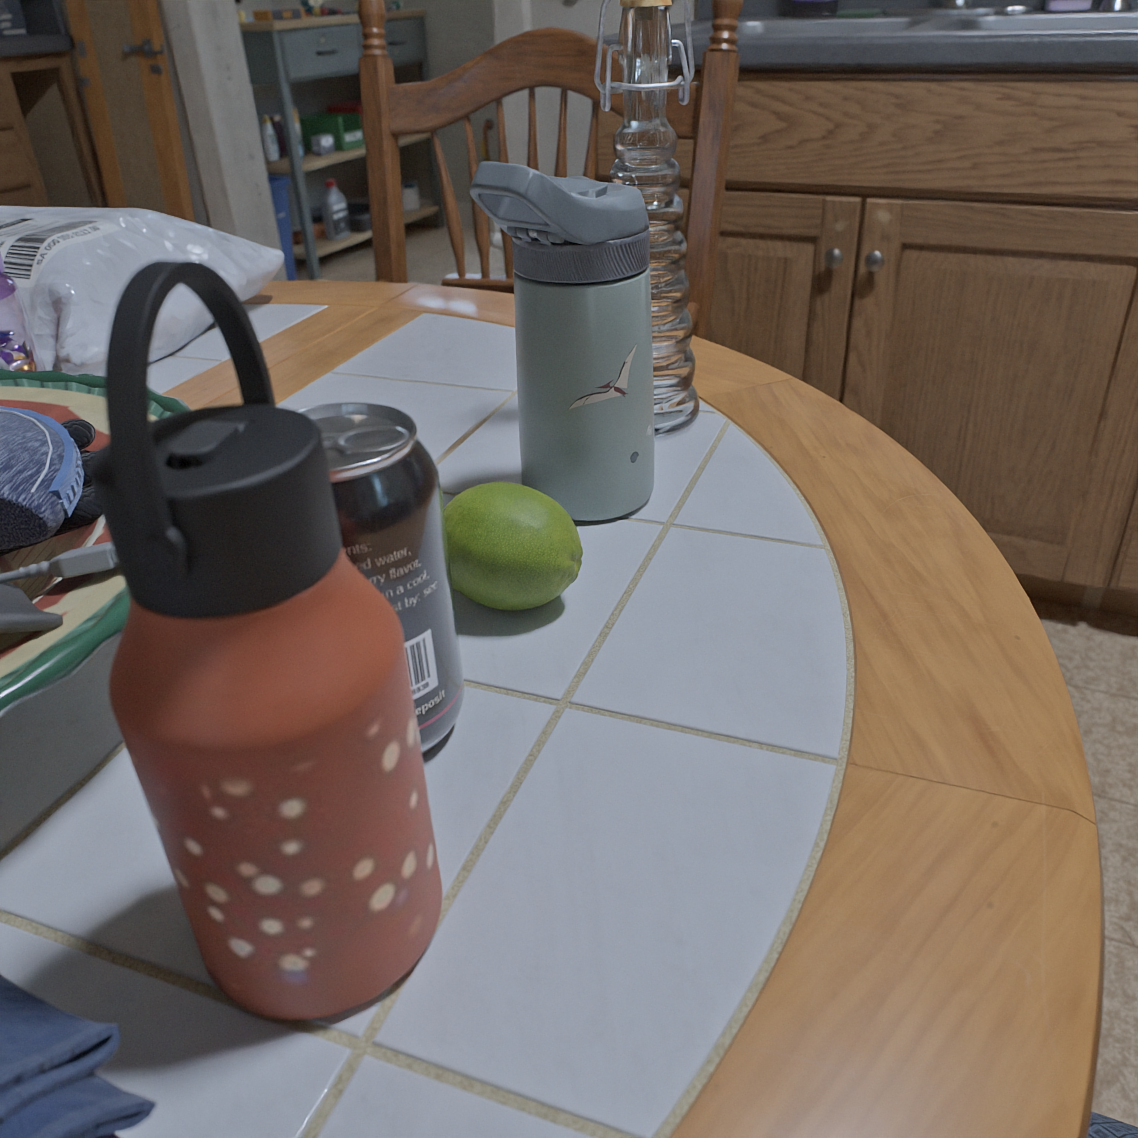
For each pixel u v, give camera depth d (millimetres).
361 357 747
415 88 1127
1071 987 270
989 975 274
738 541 486
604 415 475
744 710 376
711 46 984
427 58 4245
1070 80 1289
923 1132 238
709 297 1079
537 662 407
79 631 316
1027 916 290
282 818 228
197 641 213
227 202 2771
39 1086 217
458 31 4156
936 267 1472
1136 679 1566
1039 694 377
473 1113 246
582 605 442
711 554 476
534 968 282
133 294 188
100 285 716
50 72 2819
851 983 273
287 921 246
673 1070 254
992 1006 266
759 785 341
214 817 227
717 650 409
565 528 417
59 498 373
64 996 279
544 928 293
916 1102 244
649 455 506
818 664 398
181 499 196
